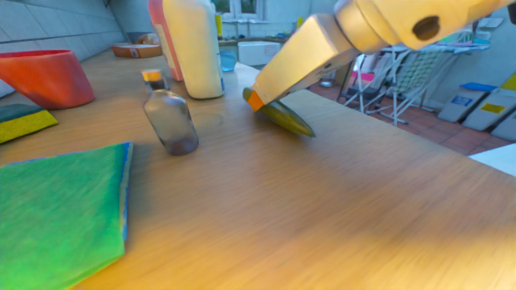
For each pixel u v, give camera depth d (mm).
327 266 100
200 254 105
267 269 99
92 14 1050
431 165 175
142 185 151
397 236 115
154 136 219
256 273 97
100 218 106
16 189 128
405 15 89
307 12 2547
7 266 88
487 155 364
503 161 348
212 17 262
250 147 200
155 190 147
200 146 201
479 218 126
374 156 187
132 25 1748
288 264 101
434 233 117
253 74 514
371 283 94
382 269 99
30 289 85
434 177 161
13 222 106
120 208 124
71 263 92
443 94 2198
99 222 105
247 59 1960
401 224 122
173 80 451
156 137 217
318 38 112
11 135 205
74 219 108
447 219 126
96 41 931
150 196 141
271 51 2036
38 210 113
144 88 391
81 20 831
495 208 133
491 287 93
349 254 106
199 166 172
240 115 273
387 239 113
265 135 222
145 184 152
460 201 139
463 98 1818
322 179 158
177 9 232
